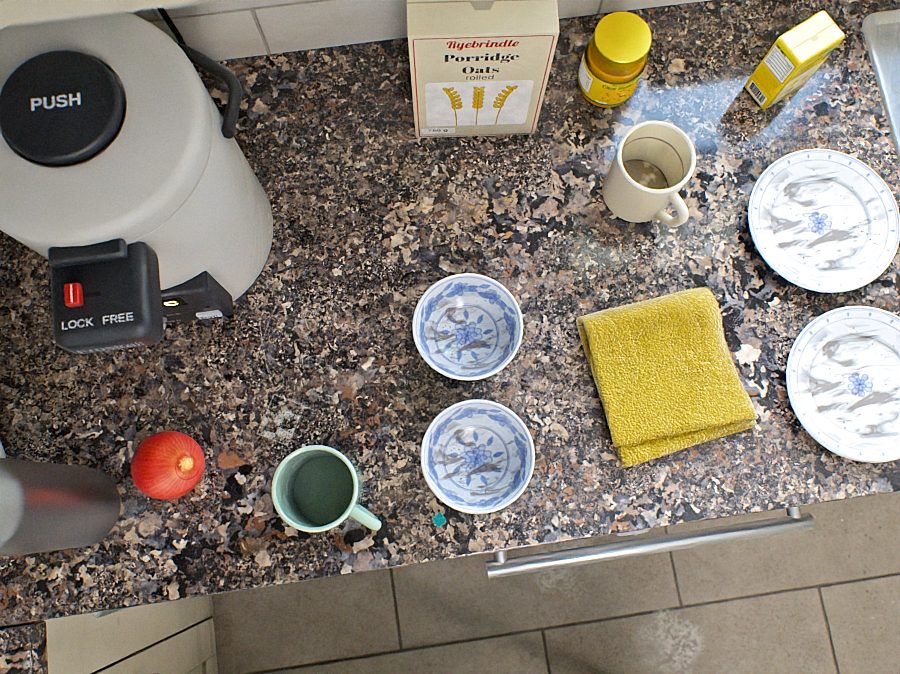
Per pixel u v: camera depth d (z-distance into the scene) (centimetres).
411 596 171.3
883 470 87.6
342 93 95.7
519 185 93.7
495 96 85.7
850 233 92.2
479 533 85.6
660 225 92.9
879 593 172.8
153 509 85.6
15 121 61.7
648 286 91.4
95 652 103.7
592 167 94.2
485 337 88.7
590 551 104.7
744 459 87.6
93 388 88.2
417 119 90.0
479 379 89.0
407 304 90.6
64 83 62.4
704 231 92.8
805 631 171.0
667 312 87.5
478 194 93.4
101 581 84.1
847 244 92.0
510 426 84.9
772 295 91.4
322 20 91.6
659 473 87.1
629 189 85.0
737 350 90.0
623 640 170.1
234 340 89.5
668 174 92.0
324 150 94.2
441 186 93.5
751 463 87.5
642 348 87.9
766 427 88.3
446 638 169.7
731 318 90.8
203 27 89.7
